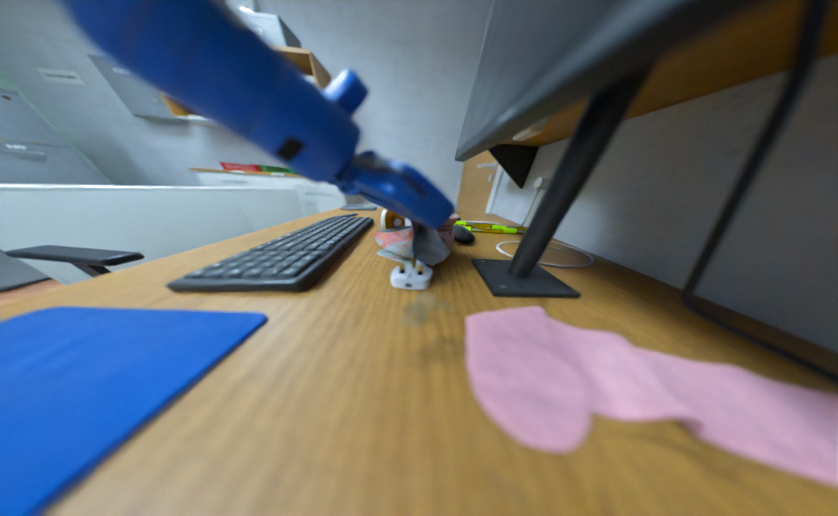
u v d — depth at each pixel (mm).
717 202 240
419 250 302
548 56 102
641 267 318
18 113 1075
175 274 223
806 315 182
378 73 1362
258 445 87
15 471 73
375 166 121
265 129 116
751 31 159
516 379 122
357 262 286
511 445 92
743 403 115
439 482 79
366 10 1177
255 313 164
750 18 148
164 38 79
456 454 88
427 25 1226
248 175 1468
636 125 335
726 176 234
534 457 89
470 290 229
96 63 1212
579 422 102
